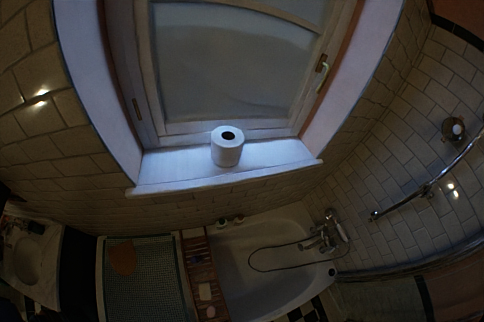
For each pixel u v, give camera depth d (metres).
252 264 1.021
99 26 0.138
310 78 0.419
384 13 0.163
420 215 0.280
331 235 0.729
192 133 0.457
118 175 0.283
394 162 0.425
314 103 0.524
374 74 0.270
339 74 0.383
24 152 0.110
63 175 0.210
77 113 0.145
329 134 0.474
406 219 0.341
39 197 0.208
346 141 0.526
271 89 0.445
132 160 0.342
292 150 0.571
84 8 0.081
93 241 0.588
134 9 0.159
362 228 0.569
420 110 0.286
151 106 0.341
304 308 0.796
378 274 0.367
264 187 0.599
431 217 0.228
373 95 0.338
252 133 0.539
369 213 0.540
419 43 0.183
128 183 0.317
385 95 0.358
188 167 0.429
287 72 0.408
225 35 0.283
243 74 0.380
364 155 0.582
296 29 0.301
